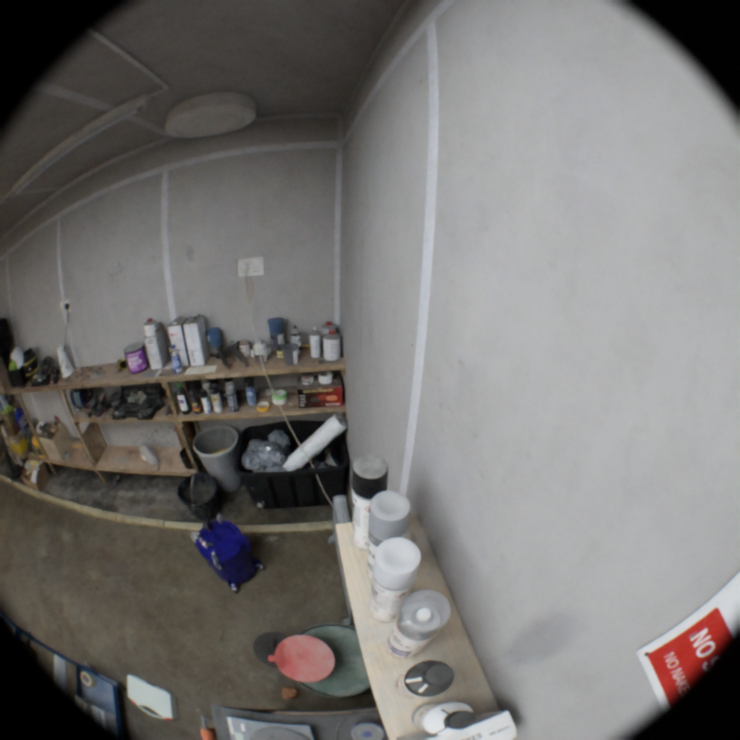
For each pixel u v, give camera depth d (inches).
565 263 9.18
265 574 64.88
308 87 40.94
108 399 75.23
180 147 51.82
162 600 48.51
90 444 73.06
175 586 54.15
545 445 11.06
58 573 34.04
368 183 38.52
